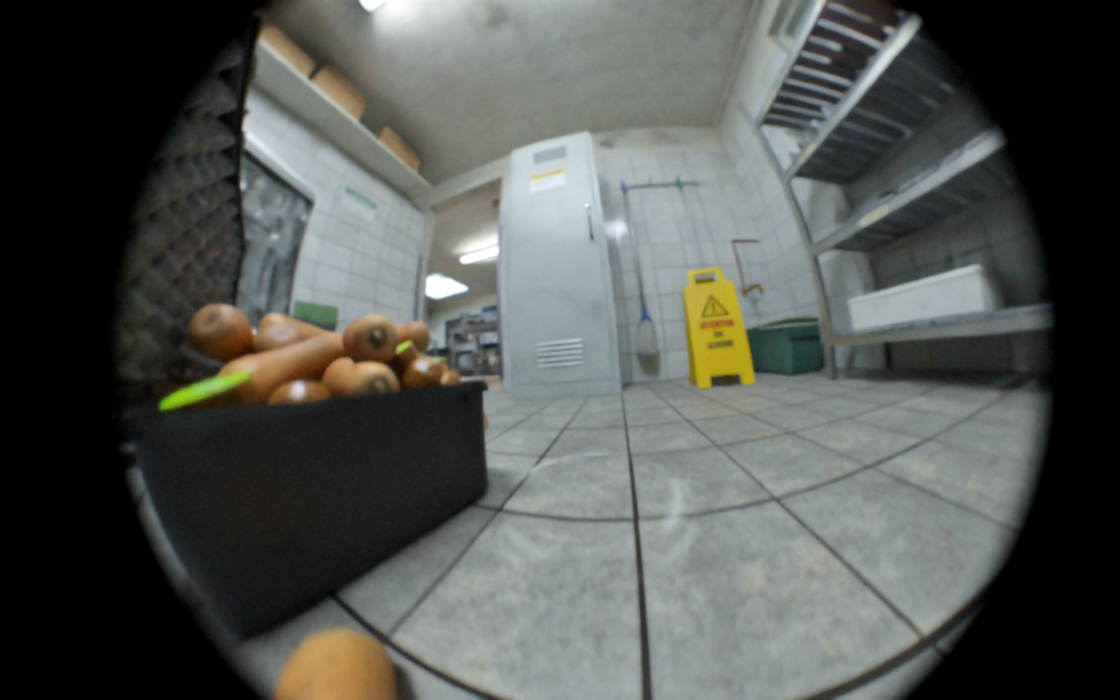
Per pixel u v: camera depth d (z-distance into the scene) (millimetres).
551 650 60
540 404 860
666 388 981
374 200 1193
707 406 553
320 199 769
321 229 827
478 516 181
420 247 1785
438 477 166
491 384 2201
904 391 247
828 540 81
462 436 202
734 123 1054
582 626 75
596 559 129
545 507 203
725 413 461
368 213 1163
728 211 1305
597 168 1494
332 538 71
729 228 1303
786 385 622
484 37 594
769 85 602
